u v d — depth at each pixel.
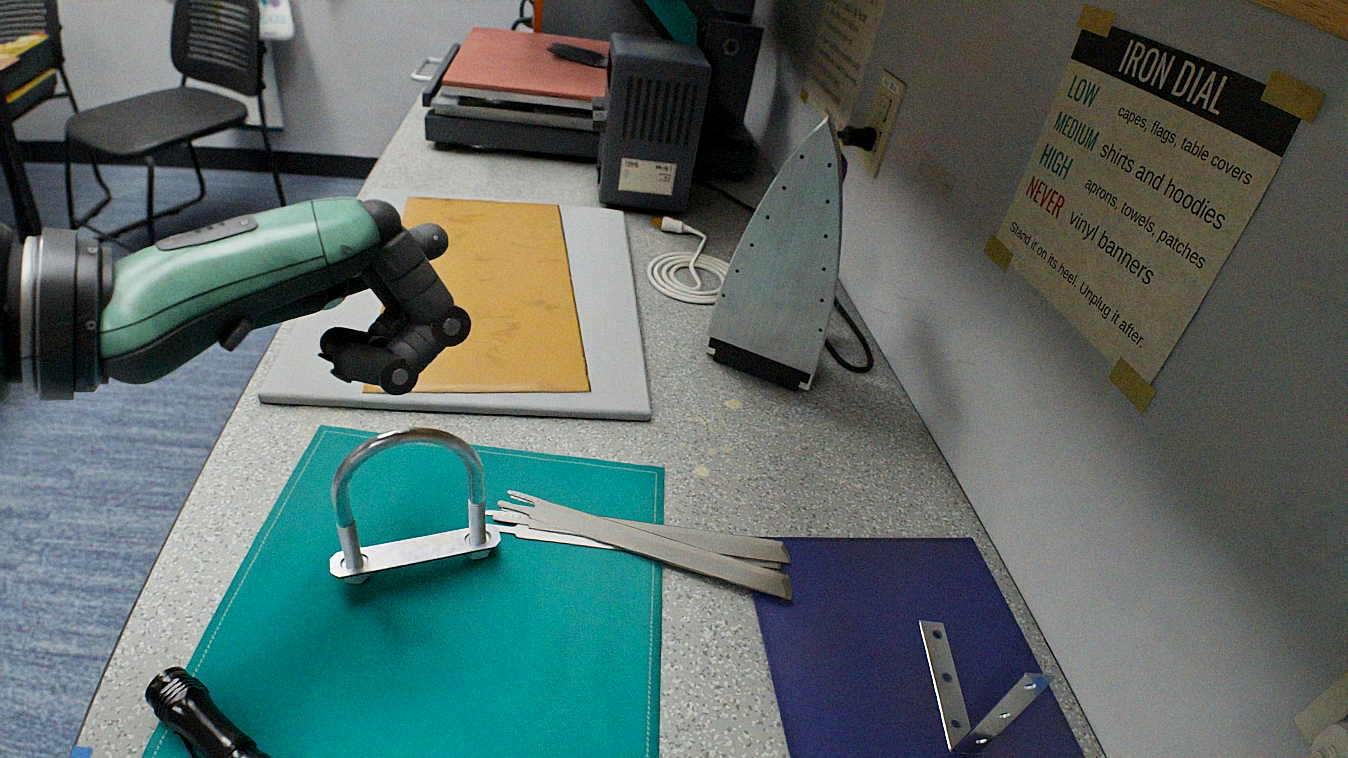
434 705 0.396
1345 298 0.304
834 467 0.621
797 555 0.530
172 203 2.370
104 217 2.229
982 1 0.628
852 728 0.424
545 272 0.787
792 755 0.405
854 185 0.898
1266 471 0.345
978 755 0.419
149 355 0.238
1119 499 0.450
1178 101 0.410
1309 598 0.312
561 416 0.614
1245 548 0.354
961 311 0.651
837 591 0.509
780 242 0.615
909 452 0.655
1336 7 0.277
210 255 0.260
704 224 0.990
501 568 0.480
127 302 0.234
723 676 0.444
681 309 0.795
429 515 0.506
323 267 0.287
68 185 1.903
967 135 0.651
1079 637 0.474
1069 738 0.435
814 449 0.637
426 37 2.438
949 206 0.678
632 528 0.522
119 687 0.364
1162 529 0.413
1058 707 0.454
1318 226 0.319
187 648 0.393
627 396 0.636
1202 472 0.387
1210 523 0.378
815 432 0.656
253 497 0.492
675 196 0.963
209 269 0.259
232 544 0.457
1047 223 0.535
